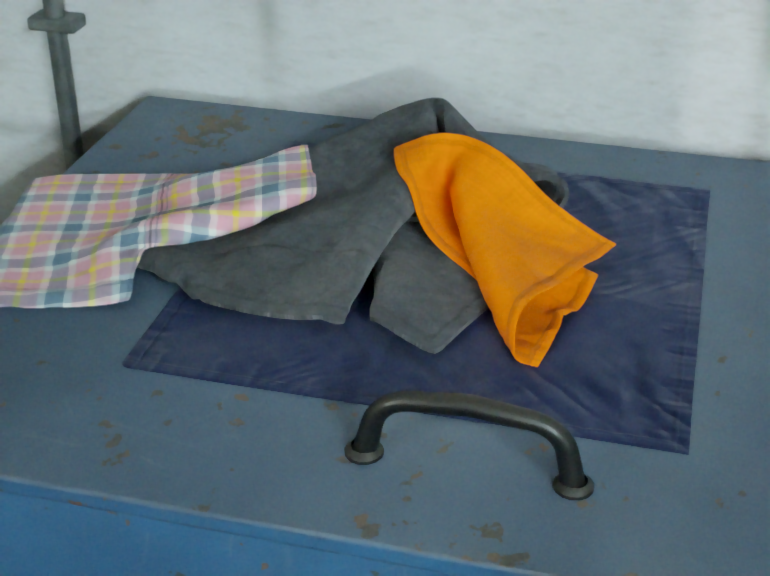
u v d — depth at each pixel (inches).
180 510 24.12
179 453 25.54
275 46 41.17
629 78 38.67
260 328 29.52
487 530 23.59
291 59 41.26
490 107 40.34
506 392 27.34
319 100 41.77
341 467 25.17
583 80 39.08
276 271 30.74
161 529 24.83
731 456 25.52
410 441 25.90
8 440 25.88
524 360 28.30
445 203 33.60
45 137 45.33
